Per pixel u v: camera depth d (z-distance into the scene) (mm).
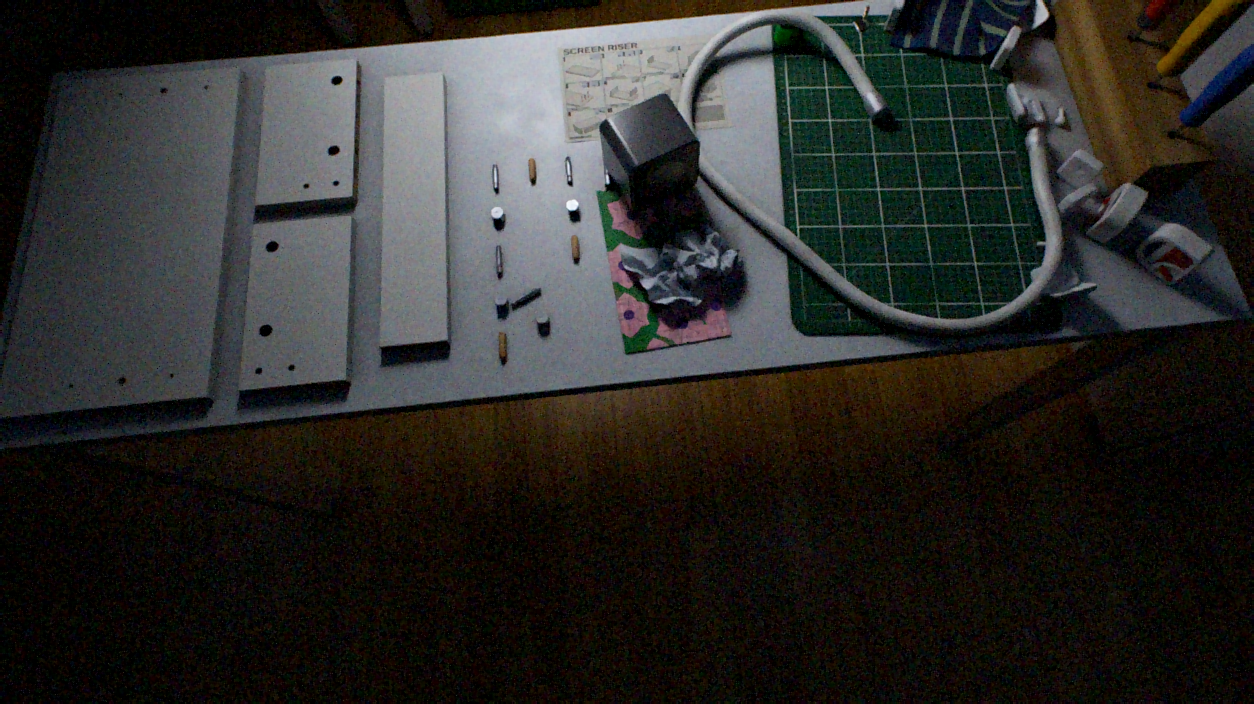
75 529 1507
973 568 1452
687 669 1397
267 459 1549
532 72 924
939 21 919
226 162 865
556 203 858
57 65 1914
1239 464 1515
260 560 1479
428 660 1409
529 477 1527
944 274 816
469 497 1515
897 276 816
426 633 1426
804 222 841
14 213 1764
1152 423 1330
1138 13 851
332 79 907
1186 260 770
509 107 906
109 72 932
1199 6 1922
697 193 858
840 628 1417
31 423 776
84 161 868
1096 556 1457
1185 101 809
